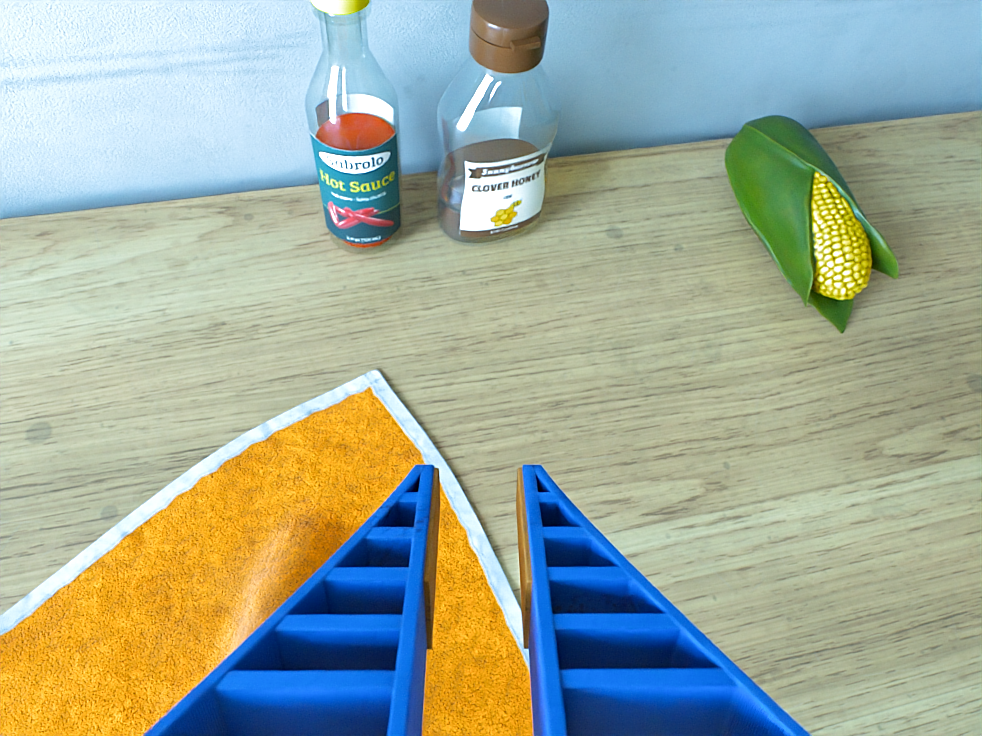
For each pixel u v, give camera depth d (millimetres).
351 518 364
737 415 416
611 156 515
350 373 410
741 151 468
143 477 370
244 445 380
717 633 353
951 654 356
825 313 447
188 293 428
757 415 417
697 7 451
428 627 131
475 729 321
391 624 115
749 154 461
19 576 341
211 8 381
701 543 375
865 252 424
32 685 316
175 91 417
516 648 339
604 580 125
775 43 490
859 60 521
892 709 341
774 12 468
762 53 495
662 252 473
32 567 343
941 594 371
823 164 438
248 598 333
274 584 330
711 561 371
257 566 345
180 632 331
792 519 386
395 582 124
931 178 530
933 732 337
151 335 412
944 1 493
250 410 393
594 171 506
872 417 422
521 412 406
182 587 342
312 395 401
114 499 363
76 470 369
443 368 416
